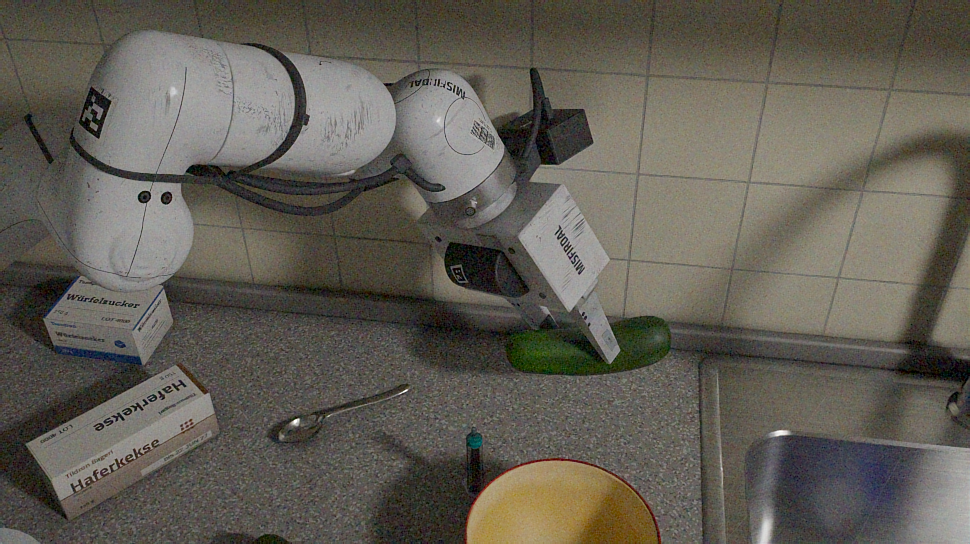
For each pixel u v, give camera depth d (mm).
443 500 830
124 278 583
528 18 796
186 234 599
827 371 944
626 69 810
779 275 916
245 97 577
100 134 546
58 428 829
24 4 864
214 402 928
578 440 883
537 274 736
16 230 657
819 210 865
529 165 780
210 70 562
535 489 779
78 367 970
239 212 974
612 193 889
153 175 563
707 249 911
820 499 925
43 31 878
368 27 824
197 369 965
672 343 971
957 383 928
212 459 871
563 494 781
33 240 677
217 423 888
